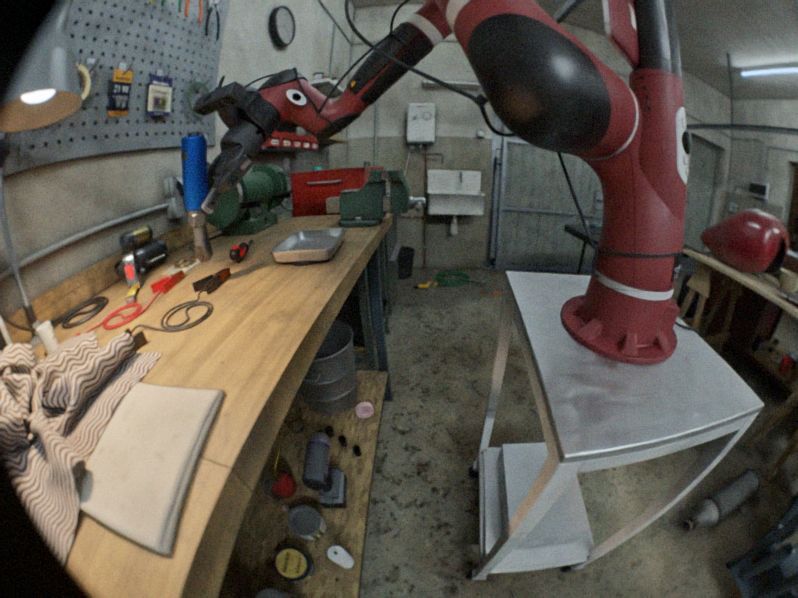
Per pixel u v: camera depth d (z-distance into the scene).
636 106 0.259
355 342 1.399
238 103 0.337
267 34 0.856
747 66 1.254
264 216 0.825
